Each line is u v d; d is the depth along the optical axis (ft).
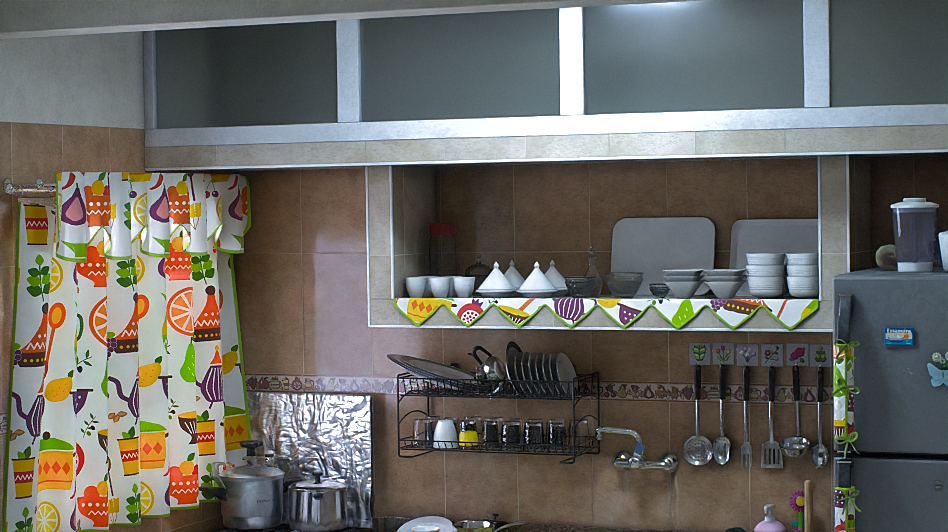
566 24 18.518
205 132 20.007
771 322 18.585
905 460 17.049
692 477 20.086
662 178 20.096
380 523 21.422
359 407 21.248
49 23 16.796
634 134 18.306
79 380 19.053
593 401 20.458
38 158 18.564
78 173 18.279
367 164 19.332
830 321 18.374
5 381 18.081
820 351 19.540
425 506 21.215
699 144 18.076
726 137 17.979
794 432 19.673
